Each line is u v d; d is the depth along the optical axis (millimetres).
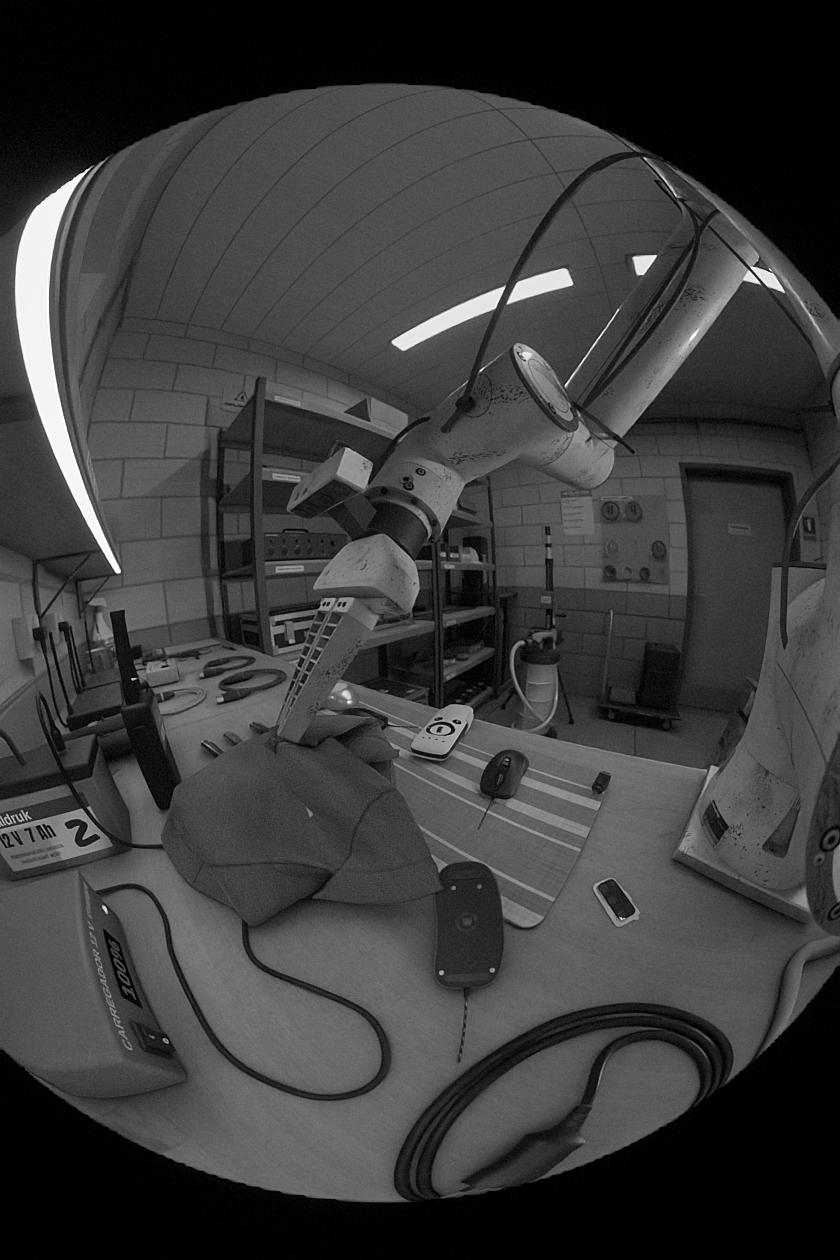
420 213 358
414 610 2237
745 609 1300
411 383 1805
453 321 1049
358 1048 55
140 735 208
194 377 960
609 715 1912
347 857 162
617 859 146
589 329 879
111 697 413
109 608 941
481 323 1071
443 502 234
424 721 420
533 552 2561
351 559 229
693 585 1651
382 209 341
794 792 51
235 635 1416
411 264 669
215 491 1221
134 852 163
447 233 459
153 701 238
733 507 1202
